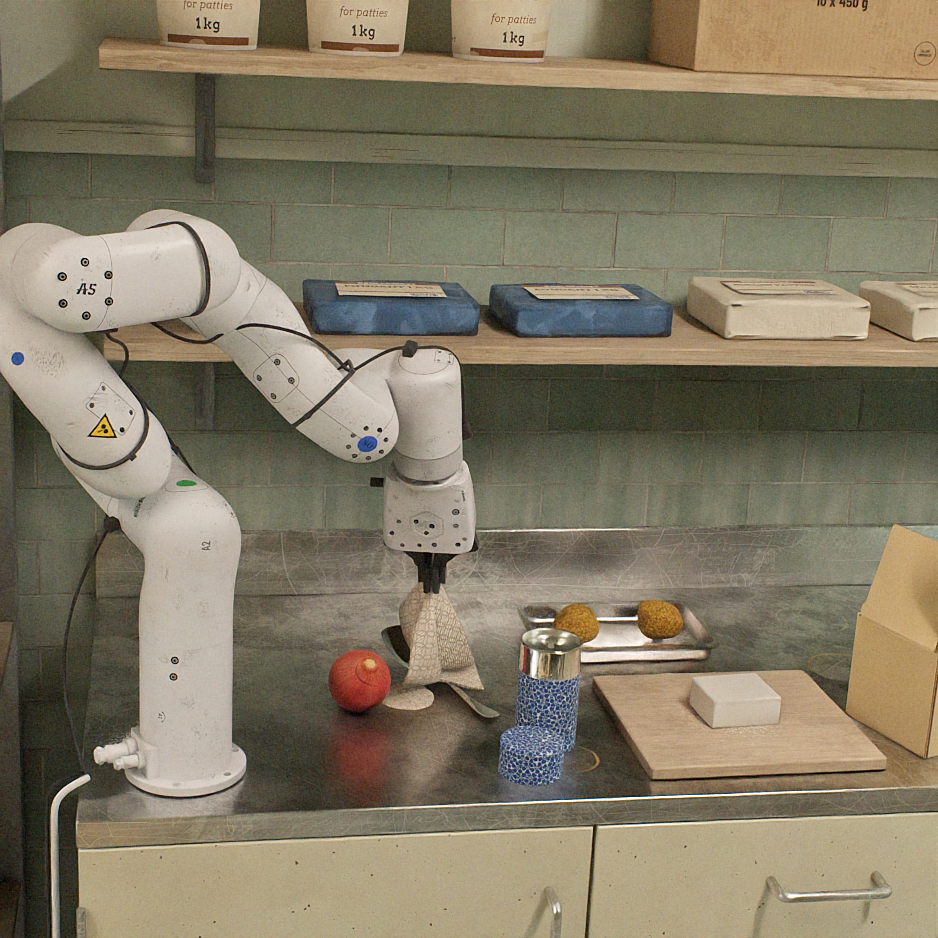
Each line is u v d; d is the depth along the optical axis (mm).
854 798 1787
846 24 1933
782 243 2238
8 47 2000
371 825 1695
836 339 2071
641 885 1773
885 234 2260
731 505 2340
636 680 1991
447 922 1744
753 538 2342
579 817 1735
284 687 1960
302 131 2081
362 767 1775
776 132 2197
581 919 1772
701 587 2351
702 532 2325
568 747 1832
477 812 1712
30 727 2254
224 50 1855
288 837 1683
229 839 1672
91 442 1562
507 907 1752
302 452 2207
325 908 1714
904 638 1868
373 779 1750
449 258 2165
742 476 2329
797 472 2342
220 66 1800
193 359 1889
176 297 1497
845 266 2264
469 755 1814
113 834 1648
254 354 1629
